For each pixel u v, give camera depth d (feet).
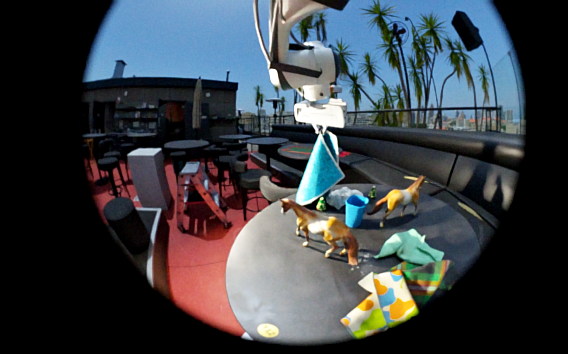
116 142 3.669
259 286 0.368
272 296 0.298
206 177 4.402
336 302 0.239
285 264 0.620
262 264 0.591
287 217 1.279
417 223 0.773
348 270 0.517
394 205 0.906
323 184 1.462
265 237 0.923
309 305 0.236
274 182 8.264
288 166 9.600
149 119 8.300
